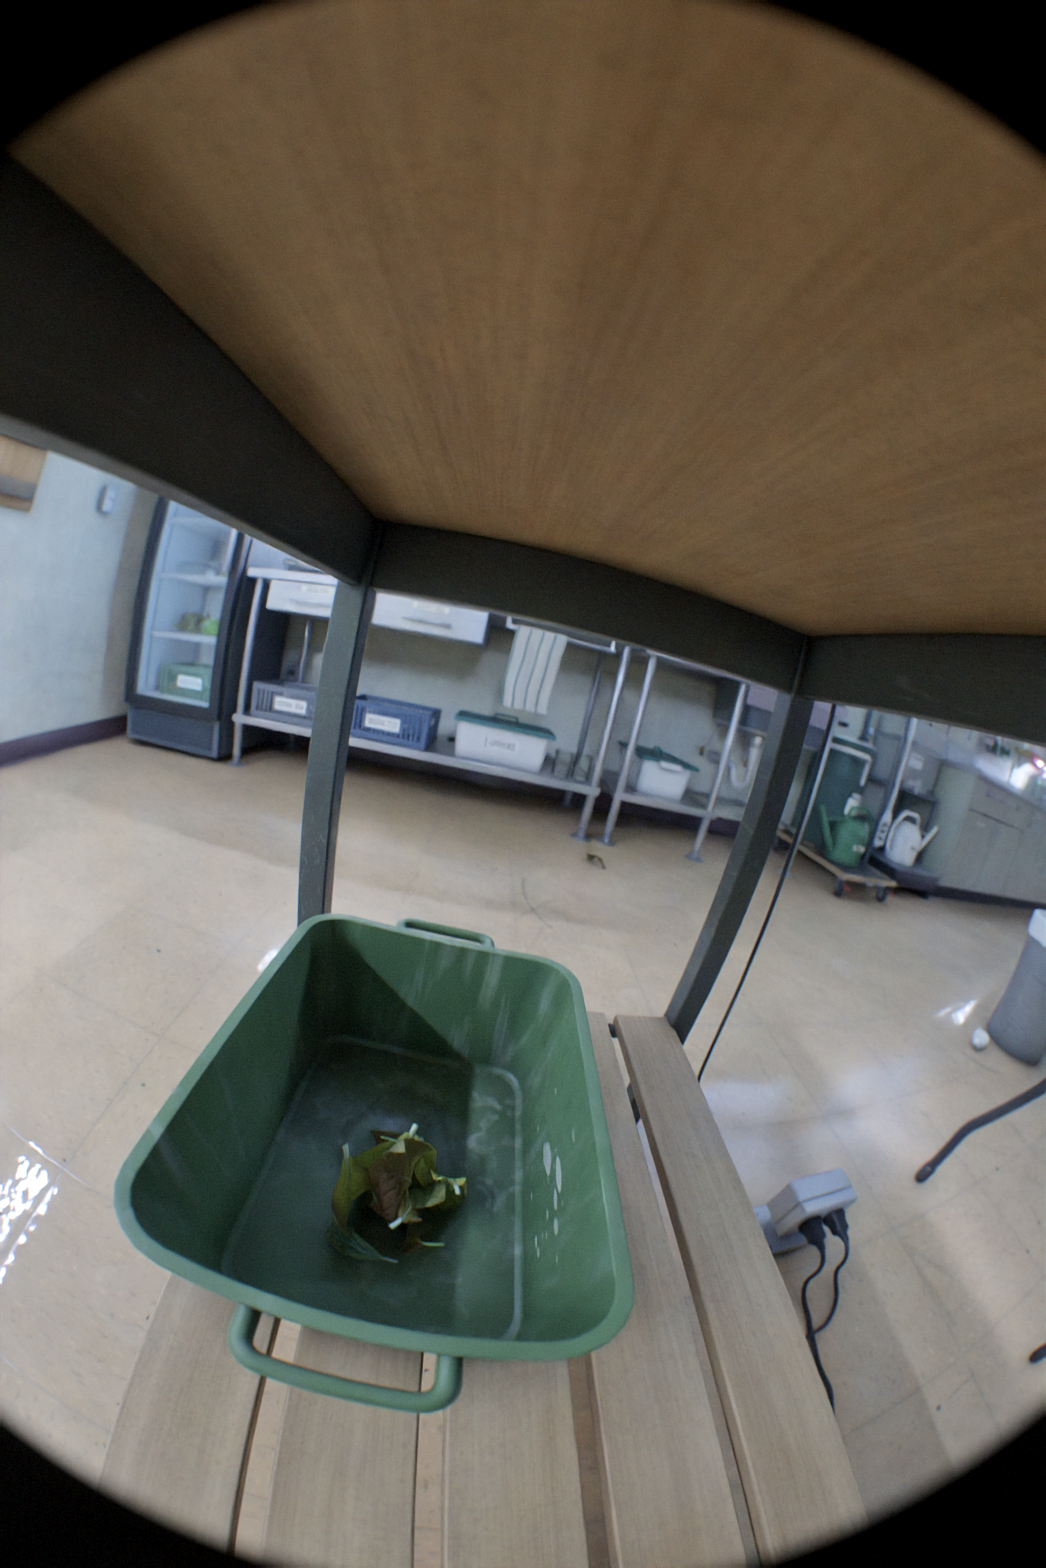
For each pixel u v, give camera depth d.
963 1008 1.028
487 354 0.136
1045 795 2.367
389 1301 0.184
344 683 0.453
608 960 1.154
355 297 0.100
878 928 1.656
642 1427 0.091
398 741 1.962
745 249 0.056
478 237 0.072
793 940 1.439
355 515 0.358
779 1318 0.168
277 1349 0.191
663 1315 0.191
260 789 1.749
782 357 0.095
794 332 0.081
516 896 1.408
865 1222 0.393
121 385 0.085
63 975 0.555
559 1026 0.392
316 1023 0.411
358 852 1.444
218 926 0.885
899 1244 0.327
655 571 0.414
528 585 0.441
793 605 0.372
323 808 0.484
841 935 1.535
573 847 1.950
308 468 0.249
